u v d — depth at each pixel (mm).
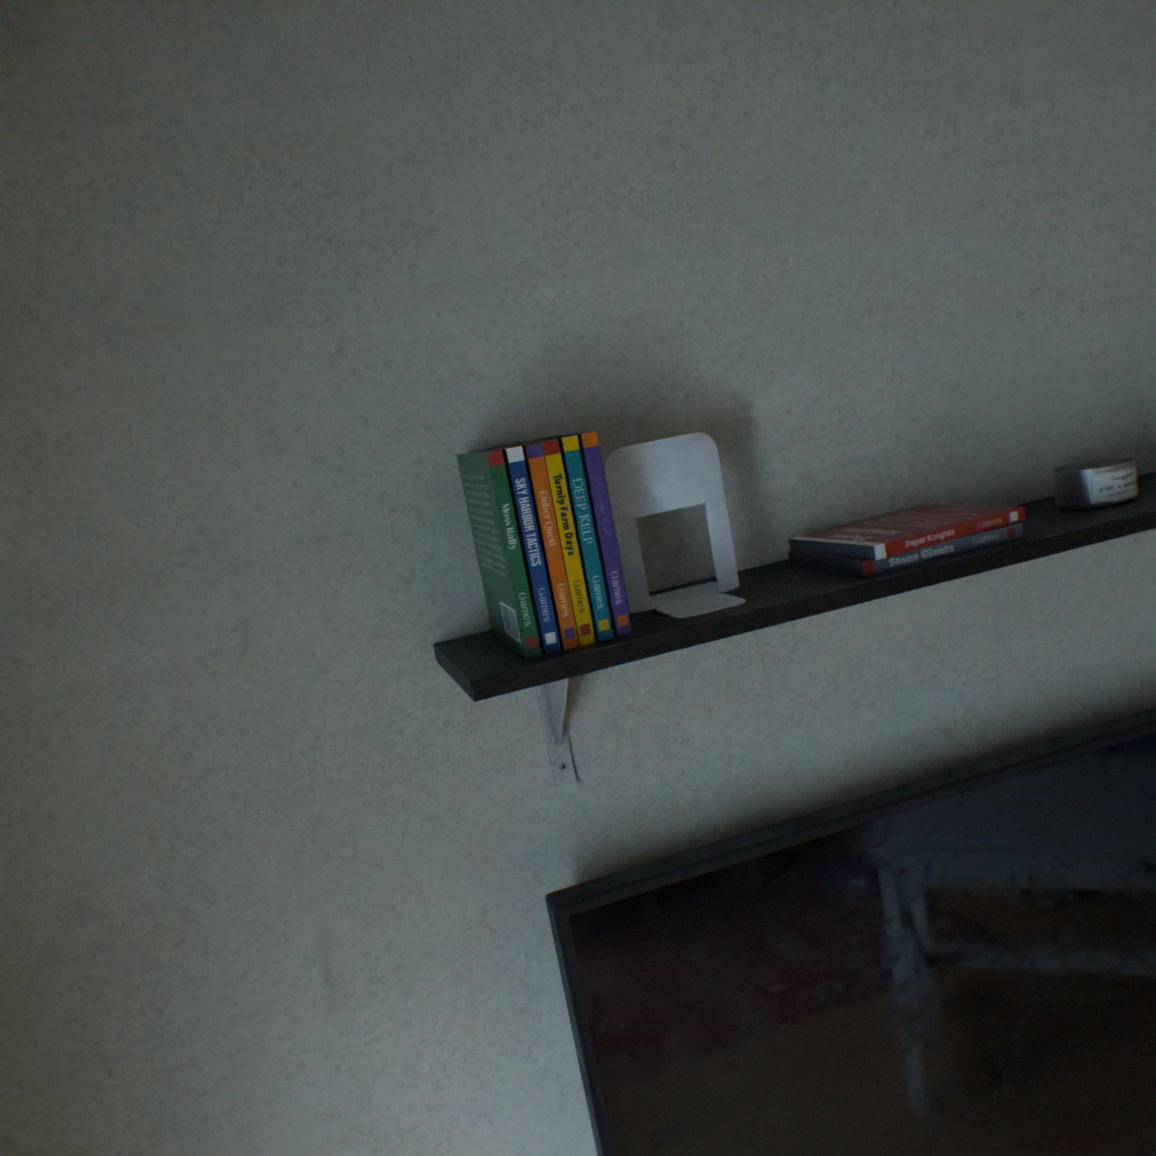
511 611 867
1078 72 1107
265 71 888
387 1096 1029
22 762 900
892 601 1121
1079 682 1202
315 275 919
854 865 1031
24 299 859
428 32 921
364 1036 1015
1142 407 1181
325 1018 1002
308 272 917
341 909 994
